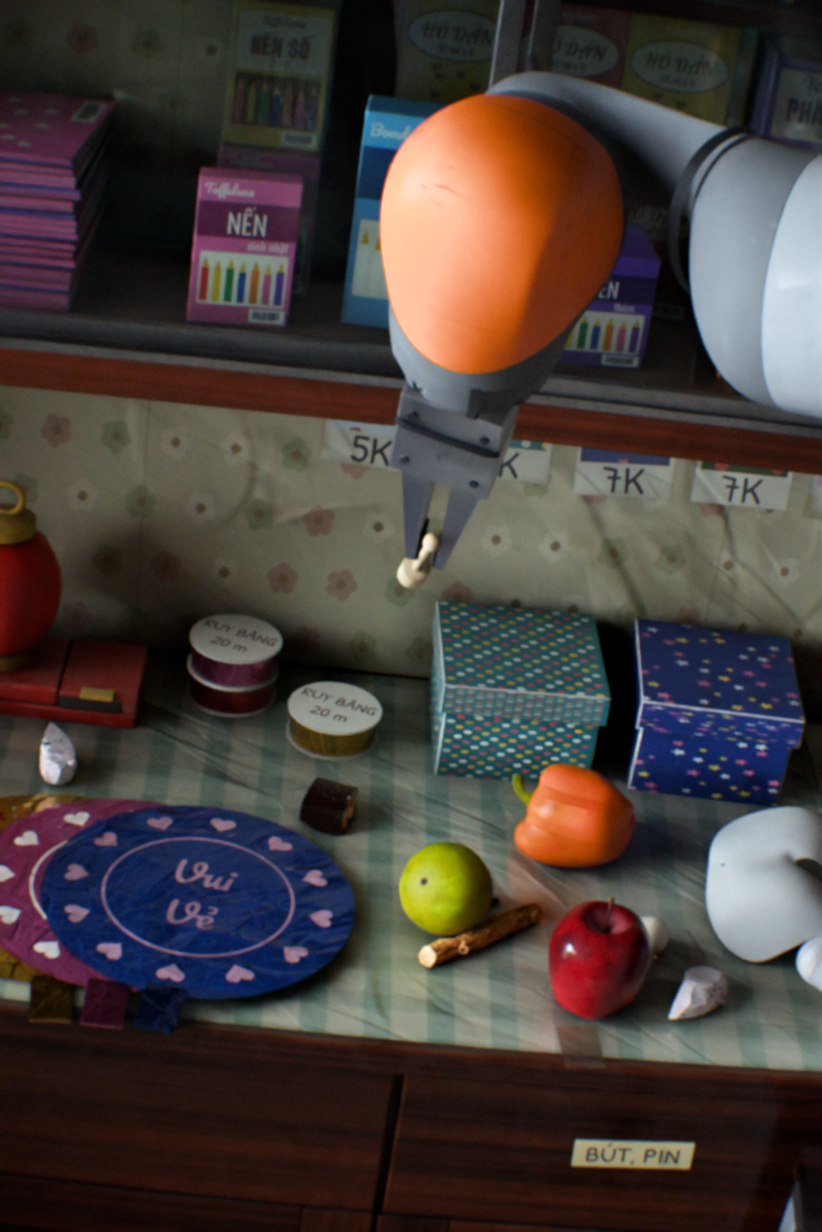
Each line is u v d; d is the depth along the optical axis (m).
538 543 1.834
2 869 1.568
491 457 1.275
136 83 1.625
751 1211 1.574
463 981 1.539
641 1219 1.576
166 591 1.855
